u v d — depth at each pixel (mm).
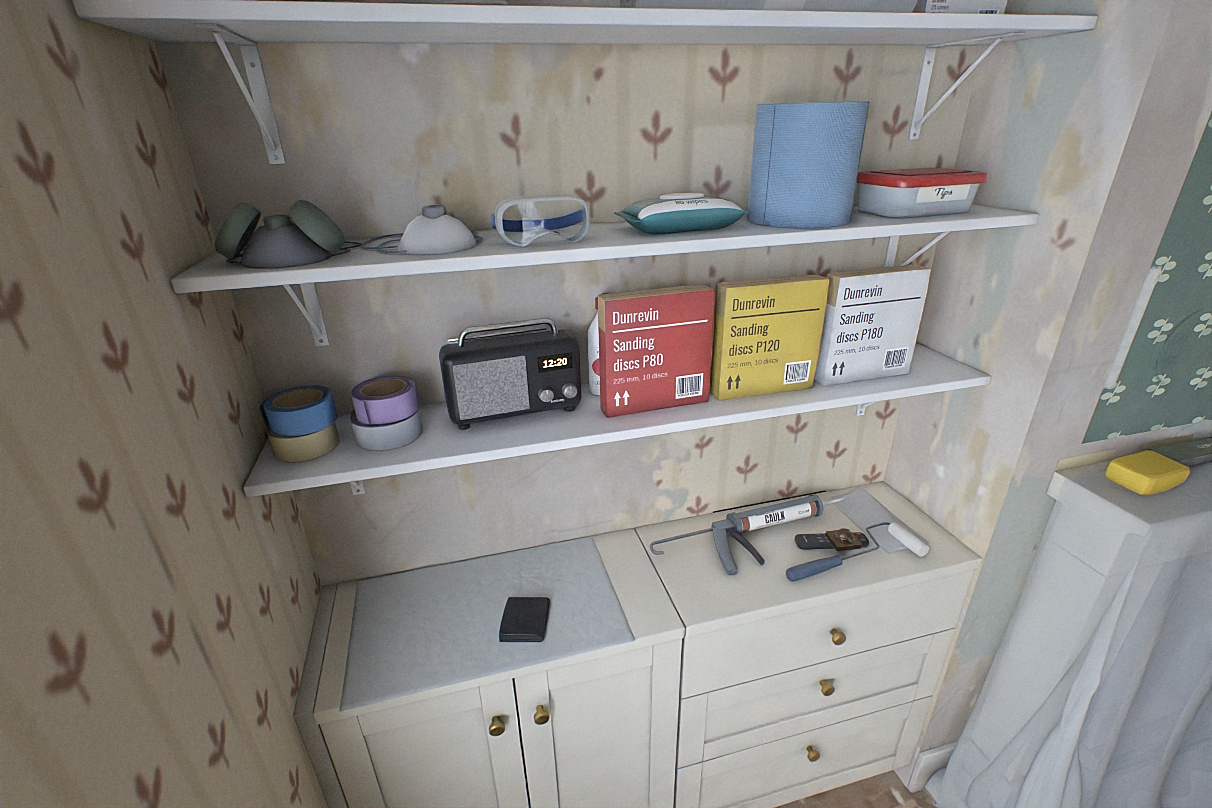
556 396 1143
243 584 926
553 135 1078
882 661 1473
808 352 1214
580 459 1392
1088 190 1058
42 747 486
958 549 1416
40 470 527
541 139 1076
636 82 1077
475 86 1013
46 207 585
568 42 998
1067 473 1304
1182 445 1330
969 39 1091
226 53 795
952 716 1666
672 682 1295
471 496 1357
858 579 1333
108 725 569
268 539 1060
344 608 1288
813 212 1043
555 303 1214
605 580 1347
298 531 1239
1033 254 1171
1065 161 1089
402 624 1242
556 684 1202
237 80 836
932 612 1439
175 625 713
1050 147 1112
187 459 801
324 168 1007
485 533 1411
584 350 1276
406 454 1044
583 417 1158
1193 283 1176
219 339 966
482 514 1386
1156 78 954
